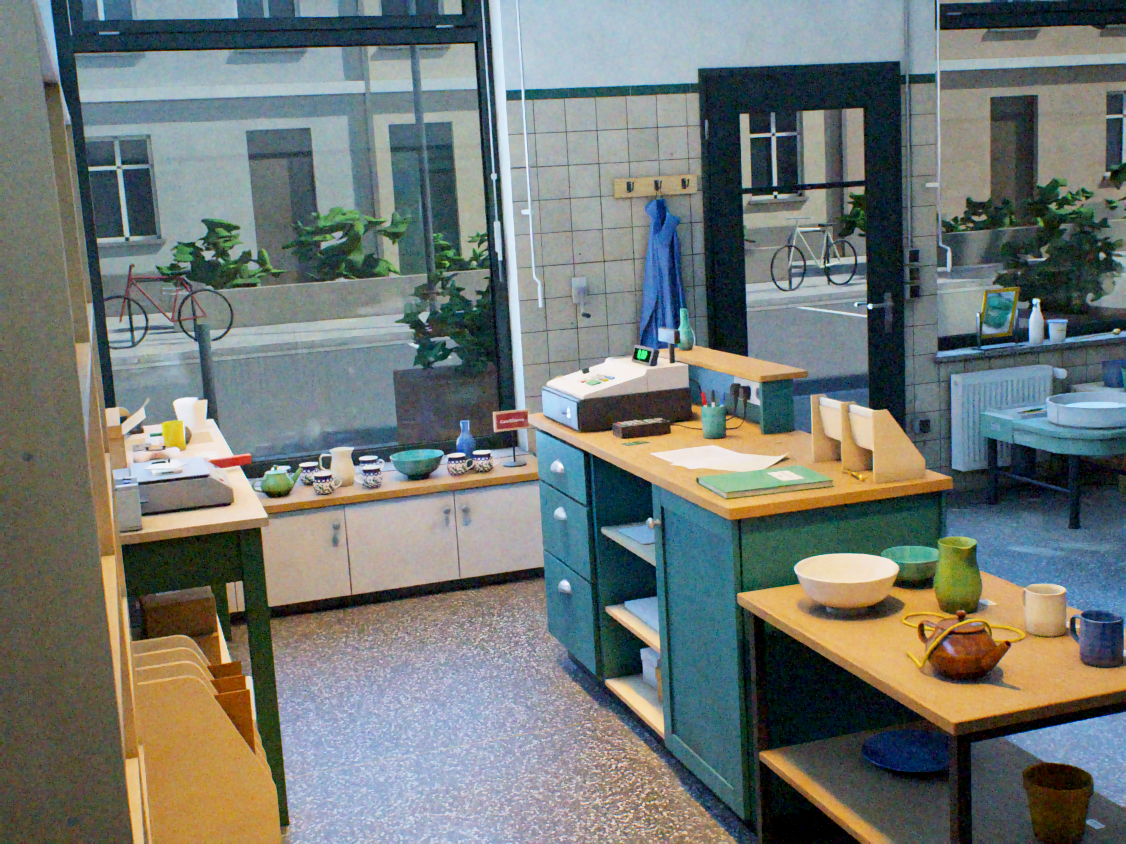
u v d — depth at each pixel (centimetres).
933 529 362.0
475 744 440.4
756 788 347.7
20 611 122.6
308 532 582.7
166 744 335.5
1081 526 656.2
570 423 462.1
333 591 589.8
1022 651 289.3
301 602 593.5
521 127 632.2
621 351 663.2
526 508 611.9
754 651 339.7
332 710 477.2
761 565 347.5
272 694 384.5
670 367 462.1
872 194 690.6
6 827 124.9
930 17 689.5
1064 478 754.9
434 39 631.0
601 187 648.3
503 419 623.0
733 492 350.2
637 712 433.1
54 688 124.5
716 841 366.8
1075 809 285.6
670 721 399.9
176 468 390.6
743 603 338.0
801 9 667.2
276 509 575.9
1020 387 722.2
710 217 666.5
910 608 321.6
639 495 454.9
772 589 342.5
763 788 345.8
